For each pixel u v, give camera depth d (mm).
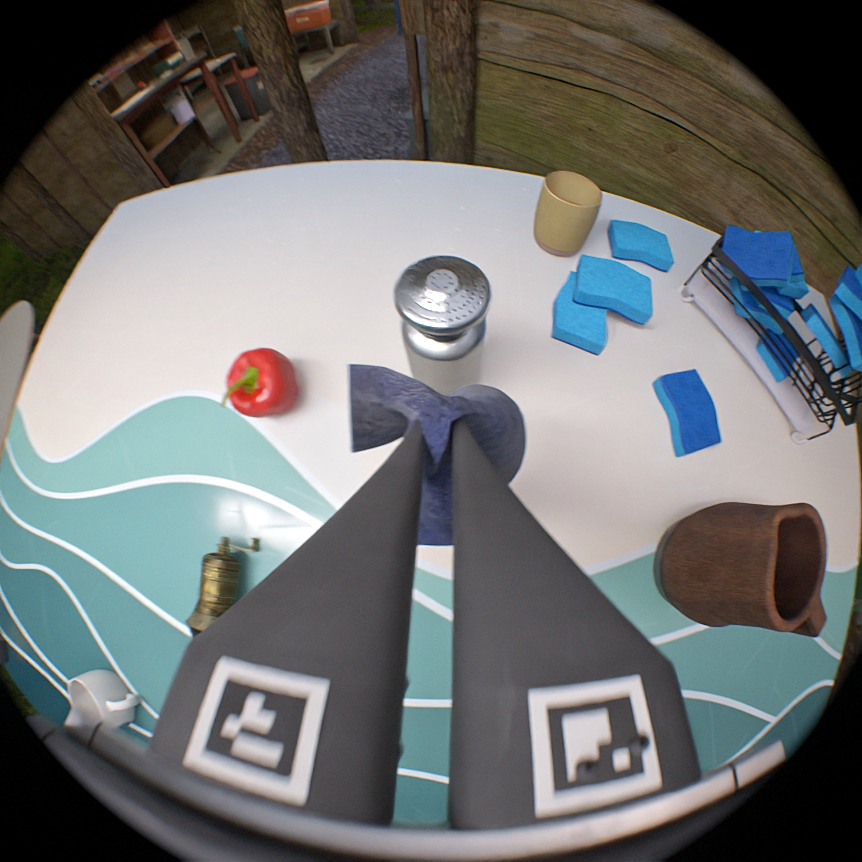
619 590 331
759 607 167
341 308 444
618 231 424
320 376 420
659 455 365
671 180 696
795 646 267
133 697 296
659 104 514
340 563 62
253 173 564
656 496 354
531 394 396
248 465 397
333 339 432
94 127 857
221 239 511
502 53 598
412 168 519
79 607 357
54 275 1948
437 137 914
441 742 300
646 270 434
